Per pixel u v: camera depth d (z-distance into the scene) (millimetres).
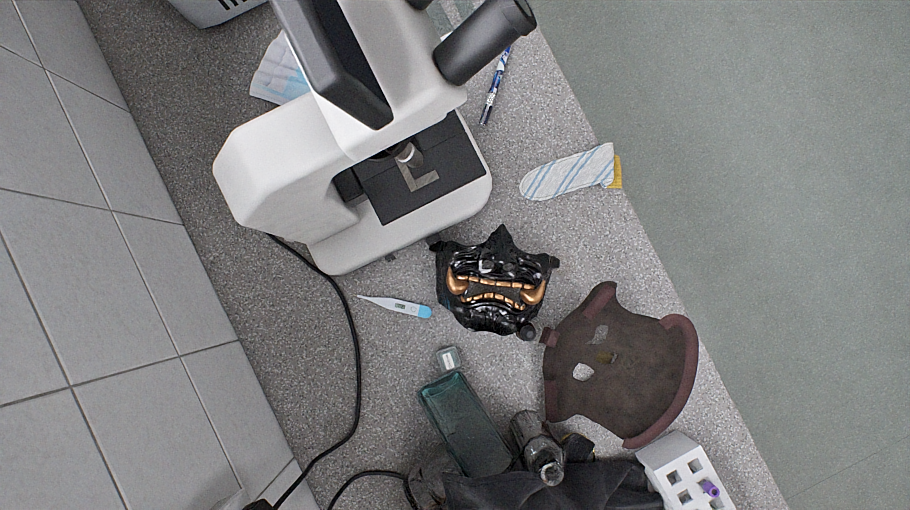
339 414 666
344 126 302
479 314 590
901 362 1573
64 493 334
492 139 684
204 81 687
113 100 659
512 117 685
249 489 536
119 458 391
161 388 478
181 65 688
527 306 599
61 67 577
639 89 1613
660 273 675
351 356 670
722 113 1610
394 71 295
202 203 679
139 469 405
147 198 622
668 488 598
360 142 307
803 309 1581
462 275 594
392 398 667
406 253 676
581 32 1621
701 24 1623
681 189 1598
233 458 535
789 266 1587
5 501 297
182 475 449
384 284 674
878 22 1624
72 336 405
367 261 634
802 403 1567
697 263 1587
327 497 661
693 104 1611
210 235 677
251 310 672
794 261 1588
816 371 1572
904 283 1585
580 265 676
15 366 344
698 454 600
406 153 429
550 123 685
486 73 688
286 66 682
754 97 1612
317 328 671
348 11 298
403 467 663
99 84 643
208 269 675
